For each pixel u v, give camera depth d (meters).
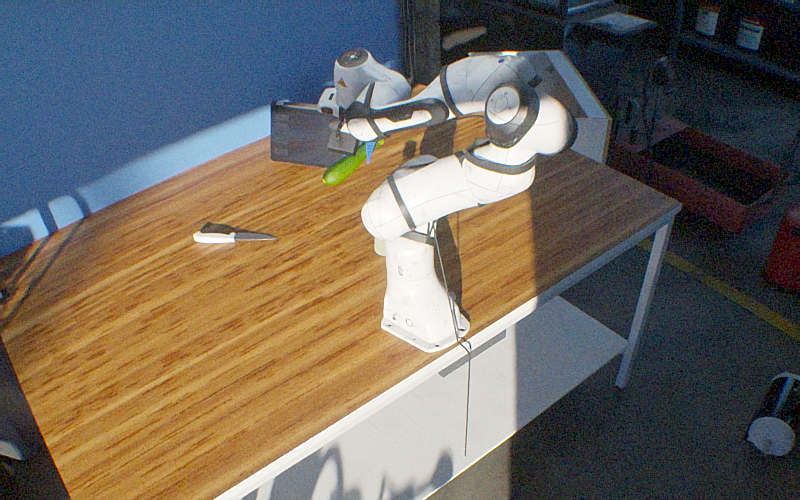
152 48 1.862
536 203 1.898
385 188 1.280
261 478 1.319
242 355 1.533
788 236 2.669
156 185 2.145
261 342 1.559
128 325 1.641
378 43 2.384
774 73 4.291
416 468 2.045
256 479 1.310
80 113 1.838
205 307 1.666
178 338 1.591
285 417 1.393
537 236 1.782
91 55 1.753
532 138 1.097
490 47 3.619
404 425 2.167
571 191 1.936
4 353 2.175
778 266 2.787
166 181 2.157
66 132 1.844
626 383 2.481
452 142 2.193
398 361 1.485
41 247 1.946
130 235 1.938
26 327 1.672
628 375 2.443
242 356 1.530
